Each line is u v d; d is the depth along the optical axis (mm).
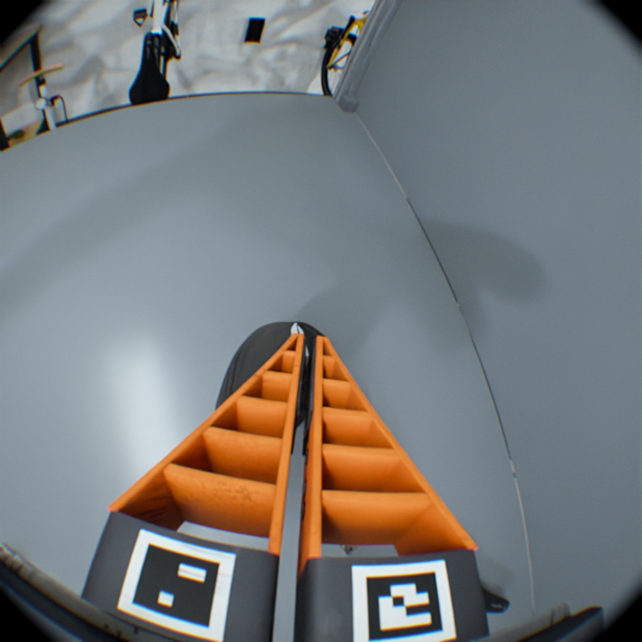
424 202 617
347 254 559
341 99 718
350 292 533
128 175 488
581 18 155
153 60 596
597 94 217
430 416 496
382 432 81
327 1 1150
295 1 1116
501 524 458
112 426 353
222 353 437
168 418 383
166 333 422
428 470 461
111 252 433
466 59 390
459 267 574
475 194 492
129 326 407
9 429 283
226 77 1535
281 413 85
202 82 1506
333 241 560
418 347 535
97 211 447
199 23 1087
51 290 379
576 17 162
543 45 248
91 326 387
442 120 501
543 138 333
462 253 558
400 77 553
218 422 77
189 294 452
